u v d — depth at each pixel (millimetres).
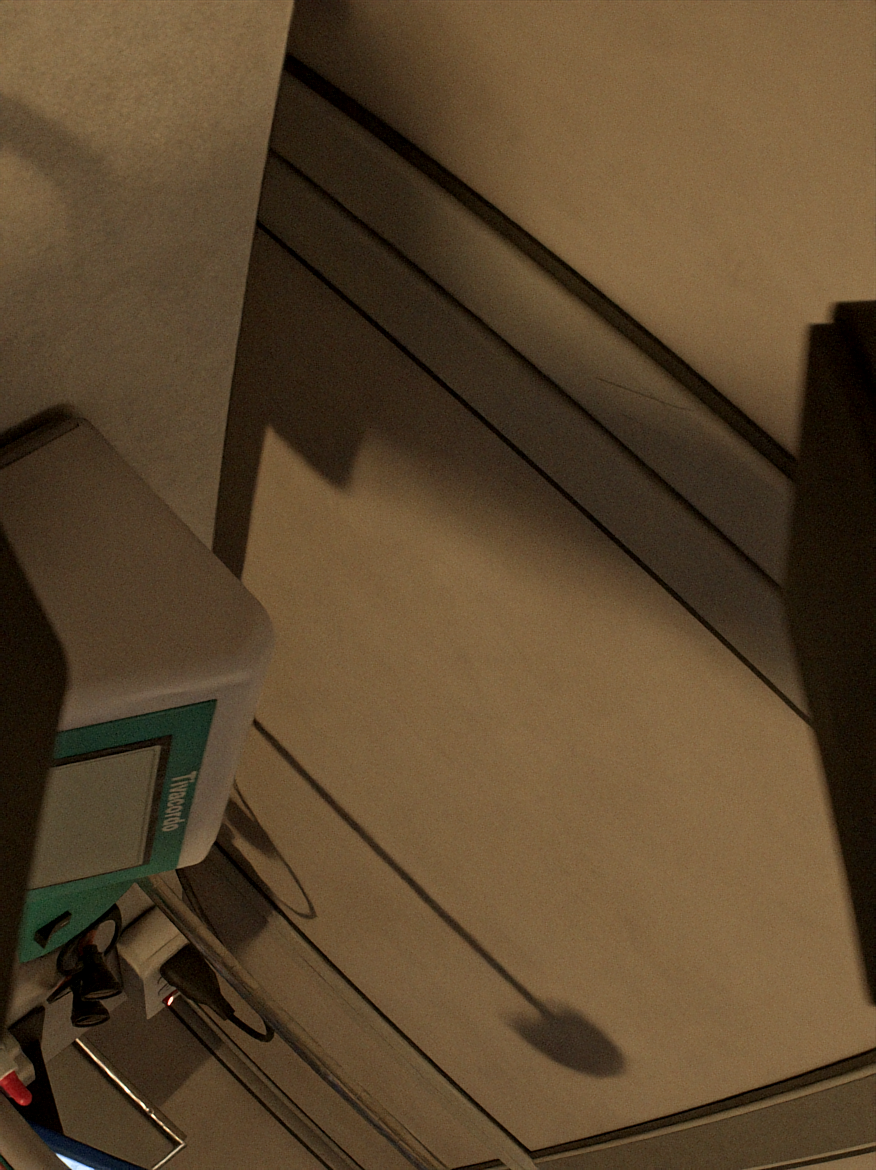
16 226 236
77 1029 909
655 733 417
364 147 345
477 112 313
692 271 294
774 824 397
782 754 374
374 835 660
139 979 787
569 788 480
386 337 397
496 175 323
